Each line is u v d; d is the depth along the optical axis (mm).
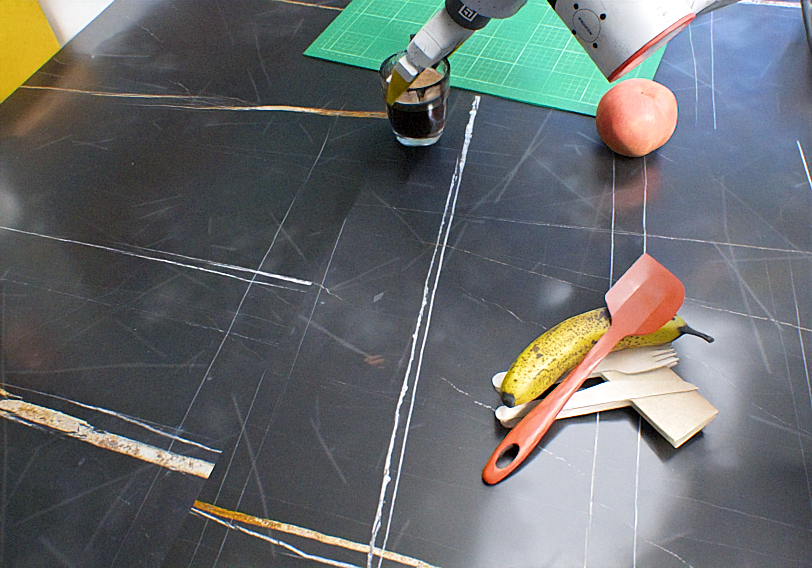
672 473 562
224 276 731
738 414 590
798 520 531
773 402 594
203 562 545
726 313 655
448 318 675
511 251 723
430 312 681
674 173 778
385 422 609
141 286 731
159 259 754
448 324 671
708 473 559
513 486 565
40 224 803
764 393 600
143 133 897
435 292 697
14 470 607
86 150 884
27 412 644
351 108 898
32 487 596
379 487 572
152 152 871
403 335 666
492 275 705
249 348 670
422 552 537
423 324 673
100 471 600
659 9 534
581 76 899
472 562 529
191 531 561
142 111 928
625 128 751
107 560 551
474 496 562
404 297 696
